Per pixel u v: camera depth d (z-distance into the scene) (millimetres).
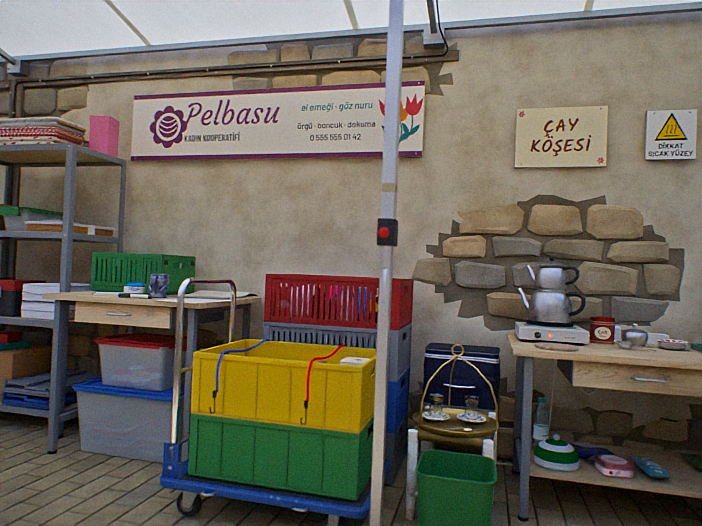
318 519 1822
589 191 2394
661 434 2299
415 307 2585
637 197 2347
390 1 1535
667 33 2330
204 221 2891
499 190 2493
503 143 2494
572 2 2324
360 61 2666
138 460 2294
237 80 2860
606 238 2380
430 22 2450
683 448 2291
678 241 2300
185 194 2927
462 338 2525
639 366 1787
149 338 2504
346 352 2052
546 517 1907
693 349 2065
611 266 2369
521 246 2464
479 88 2533
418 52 2612
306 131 2725
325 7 2508
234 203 2847
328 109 2698
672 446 2302
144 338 2497
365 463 1758
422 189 2595
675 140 2292
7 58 3096
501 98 2503
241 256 2825
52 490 1962
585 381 1828
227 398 1755
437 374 2214
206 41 2833
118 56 3060
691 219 2289
